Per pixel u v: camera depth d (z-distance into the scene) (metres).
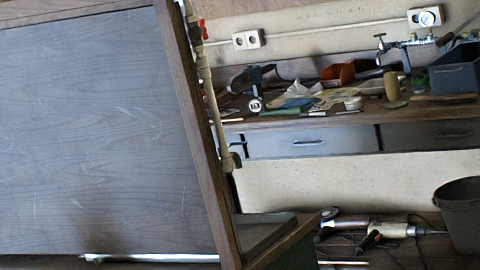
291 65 5.217
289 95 4.808
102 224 3.150
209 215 2.887
